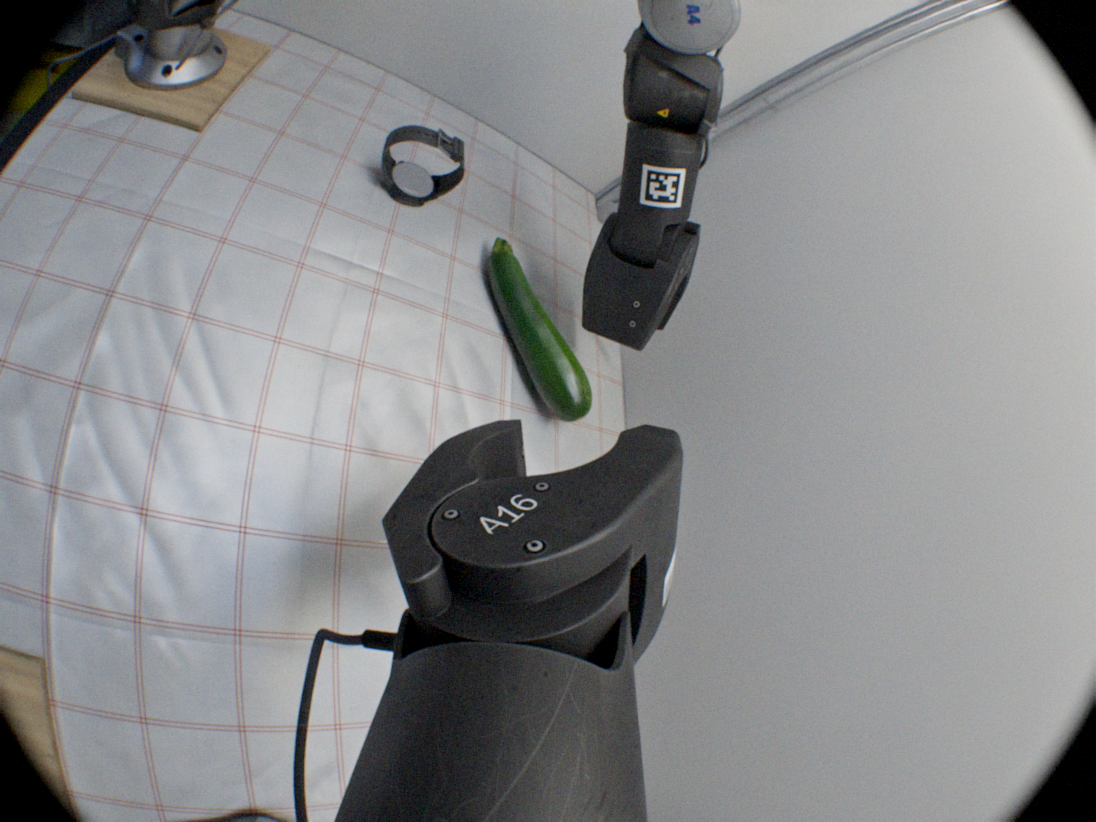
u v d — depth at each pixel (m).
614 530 0.104
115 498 0.172
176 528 0.196
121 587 0.161
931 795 0.152
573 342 0.486
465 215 0.423
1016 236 0.194
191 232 0.233
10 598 0.101
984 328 0.222
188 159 0.232
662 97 0.248
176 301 0.221
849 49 0.296
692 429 0.439
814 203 0.362
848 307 0.325
